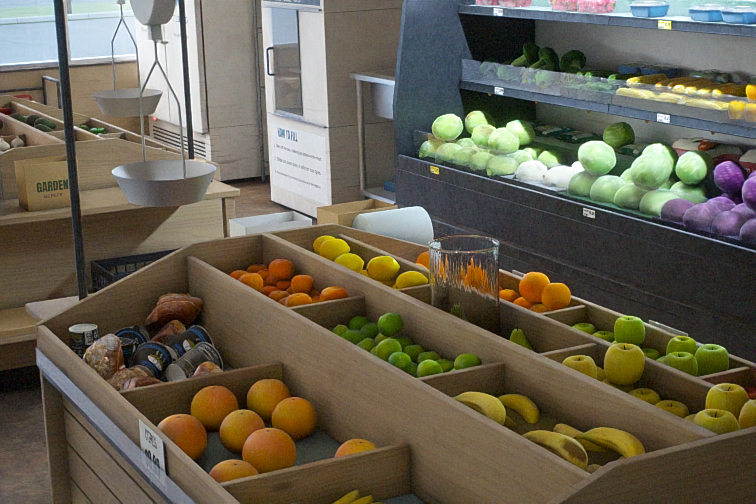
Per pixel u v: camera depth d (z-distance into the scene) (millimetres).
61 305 3804
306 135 8386
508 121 7182
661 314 5229
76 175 3549
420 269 3407
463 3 6931
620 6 6105
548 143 6657
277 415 2909
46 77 10239
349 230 3825
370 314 3186
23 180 5065
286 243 3588
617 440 2296
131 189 3576
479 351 2770
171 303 3530
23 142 5798
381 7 8110
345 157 8187
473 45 7002
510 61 6805
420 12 6830
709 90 5491
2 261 5368
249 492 2487
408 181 6857
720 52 5937
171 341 3412
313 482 2543
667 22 5528
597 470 2085
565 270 5710
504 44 7084
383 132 8271
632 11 5801
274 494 2511
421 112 6938
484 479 2391
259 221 4042
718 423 2228
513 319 3055
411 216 3995
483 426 2369
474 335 2779
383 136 8276
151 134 10709
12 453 4861
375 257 3461
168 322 3555
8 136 5887
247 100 9668
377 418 2734
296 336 3040
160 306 3537
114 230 5550
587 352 2777
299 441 2928
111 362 3198
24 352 5476
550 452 2220
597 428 2343
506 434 2307
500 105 7142
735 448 2183
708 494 2175
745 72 5819
